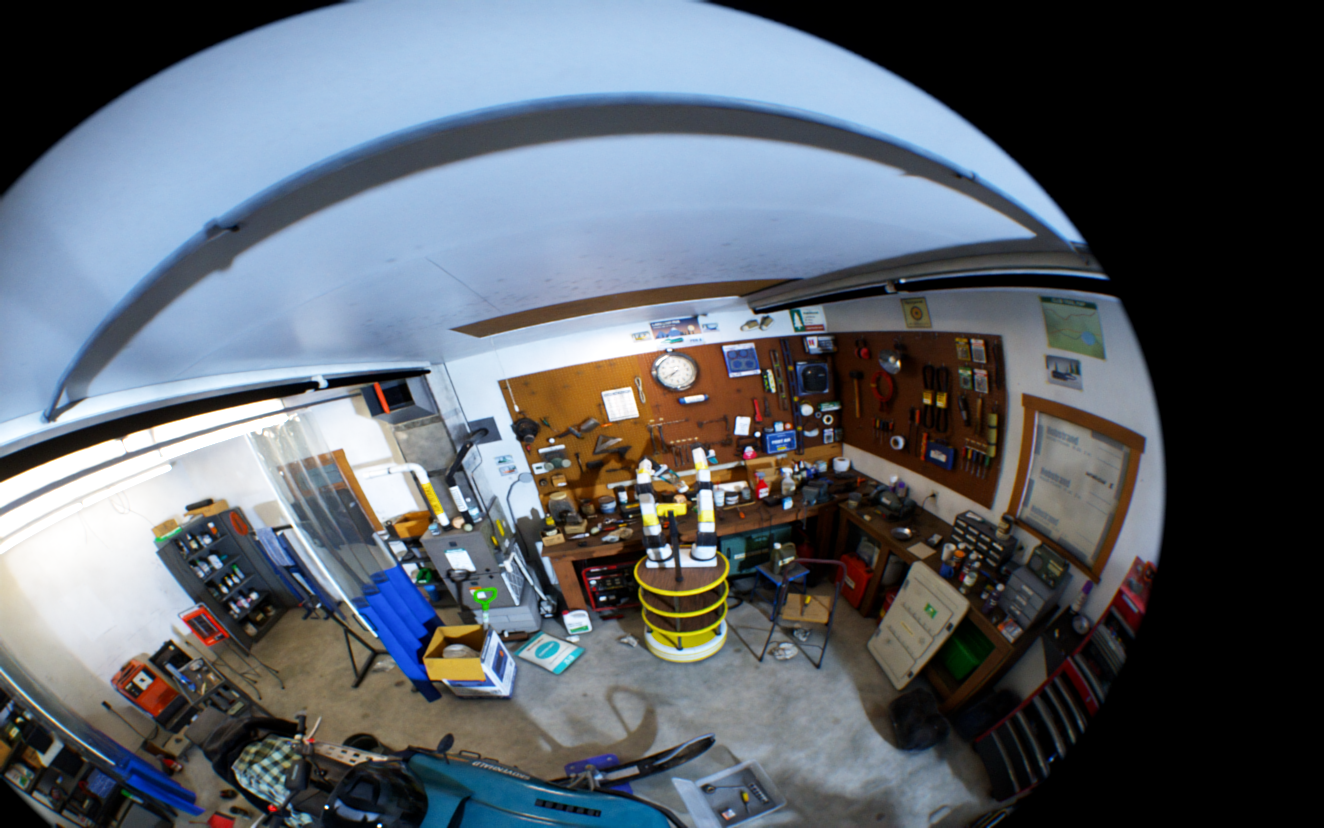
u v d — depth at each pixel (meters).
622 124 0.163
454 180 0.252
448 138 0.168
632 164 0.249
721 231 0.503
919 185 0.128
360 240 0.347
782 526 2.609
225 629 2.498
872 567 2.113
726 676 2.028
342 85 0.063
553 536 2.792
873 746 0.984
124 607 2.326
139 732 1.626
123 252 0.137
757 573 2.535
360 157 0.156
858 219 0.333
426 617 2.714
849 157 0.137
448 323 1.142
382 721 2.218
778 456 2.870
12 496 0.524
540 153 0.217
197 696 1.664
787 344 2.428
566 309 1.383
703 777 1.300
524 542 3.516
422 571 3.733
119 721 1.496
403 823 0.727
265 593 4.003
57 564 1.692
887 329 1.644
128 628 2.263
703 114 0.129
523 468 3.214
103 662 1.760
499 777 1.053
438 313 0.943
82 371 0.293
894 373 1.647
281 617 4.045
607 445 2.996
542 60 0.066
